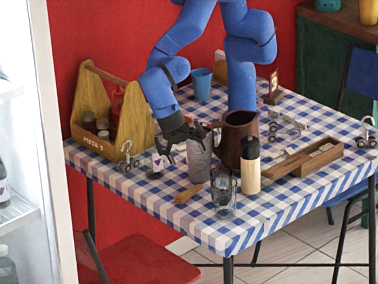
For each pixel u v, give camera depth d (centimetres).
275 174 330.4
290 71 433.3
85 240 305.9
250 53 351.8
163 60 313.3
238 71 357.4
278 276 414.6
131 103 342.4
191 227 317.7
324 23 413.0
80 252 312.8
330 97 427.9
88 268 316.1
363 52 397.2
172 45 322.0
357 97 416.6
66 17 346.9
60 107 358.9
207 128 332.7
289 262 421.8
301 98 380.9
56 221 291.9
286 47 426.2
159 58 316.1
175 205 326.3
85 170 351.1
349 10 414.5
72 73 357.1
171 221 324.5
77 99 356.5
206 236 313.5
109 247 358.5
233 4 338.7
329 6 412.4
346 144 352.9
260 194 329.6
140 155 352.0
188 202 327.4
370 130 360.0
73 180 374.8
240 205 324.9
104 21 358.3
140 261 351.2
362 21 402.4
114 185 341.5
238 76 358.2
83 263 316.4
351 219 383.4
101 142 349.5
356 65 400.2
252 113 337.3
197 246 433.4
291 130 354.7
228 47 354.6
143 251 355.8
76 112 358.3
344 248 428.2
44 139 279.2
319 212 450.3
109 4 357.1
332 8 413.0
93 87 359.7
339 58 416.1
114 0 357.9
